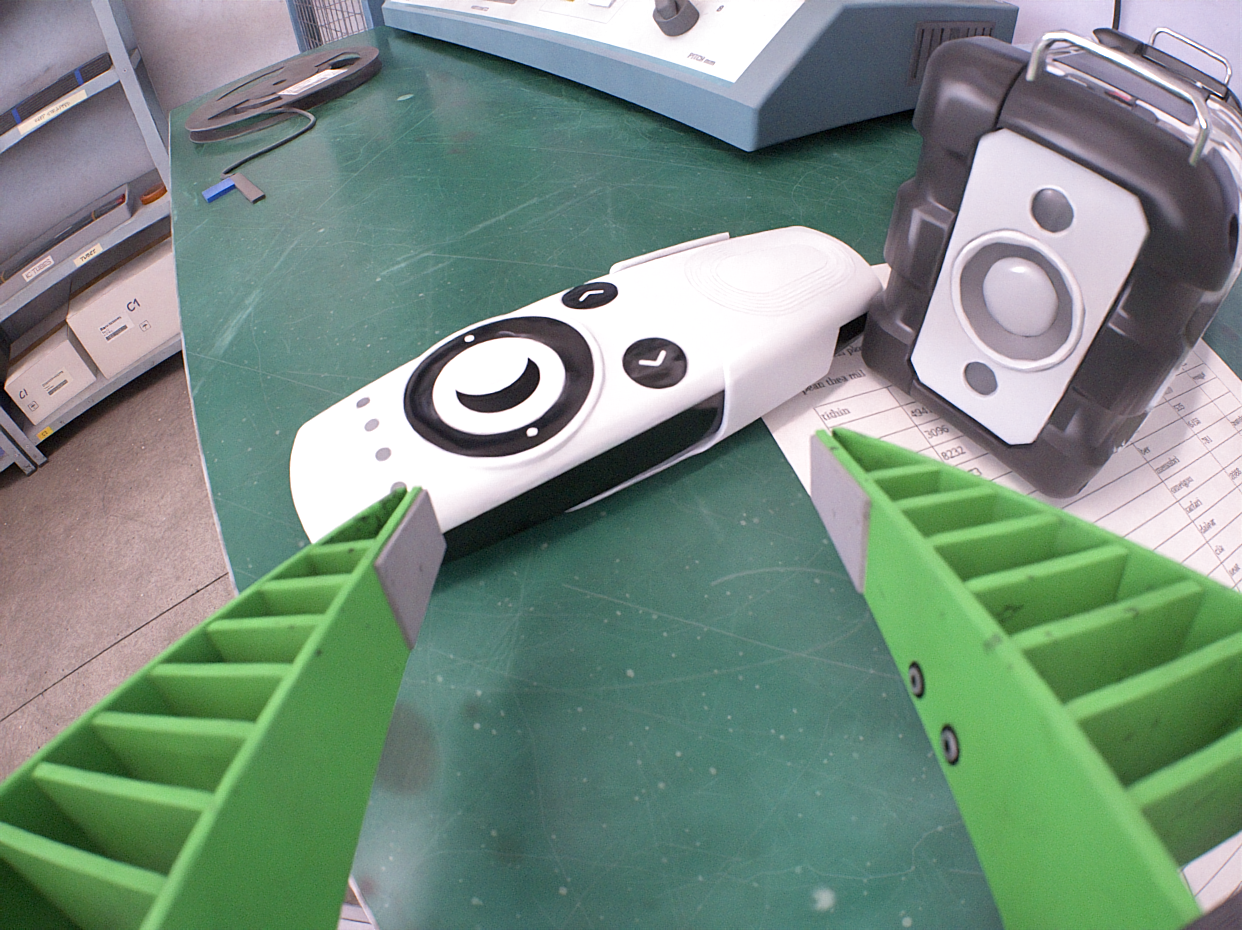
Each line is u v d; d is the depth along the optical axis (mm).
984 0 280
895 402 167
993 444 142
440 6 429
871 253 215
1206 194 72
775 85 234
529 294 206
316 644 62
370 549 83
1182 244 78
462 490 126
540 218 238
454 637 132
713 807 107
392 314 204
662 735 117
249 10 1236
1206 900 75
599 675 125
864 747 112
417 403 138
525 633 132
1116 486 145
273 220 264
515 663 128
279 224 260
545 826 106
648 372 140
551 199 248
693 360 142
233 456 168
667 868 100
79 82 852
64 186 1192
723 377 143
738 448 160
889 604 74
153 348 1369
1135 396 104
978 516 73
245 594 75
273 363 194
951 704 56
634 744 116
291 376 188
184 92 1276
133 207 1171
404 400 138
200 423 178
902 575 68
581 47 308
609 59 294
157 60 1162
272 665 59
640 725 118
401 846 103
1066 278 103
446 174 273
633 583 138
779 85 234
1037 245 105
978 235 116
